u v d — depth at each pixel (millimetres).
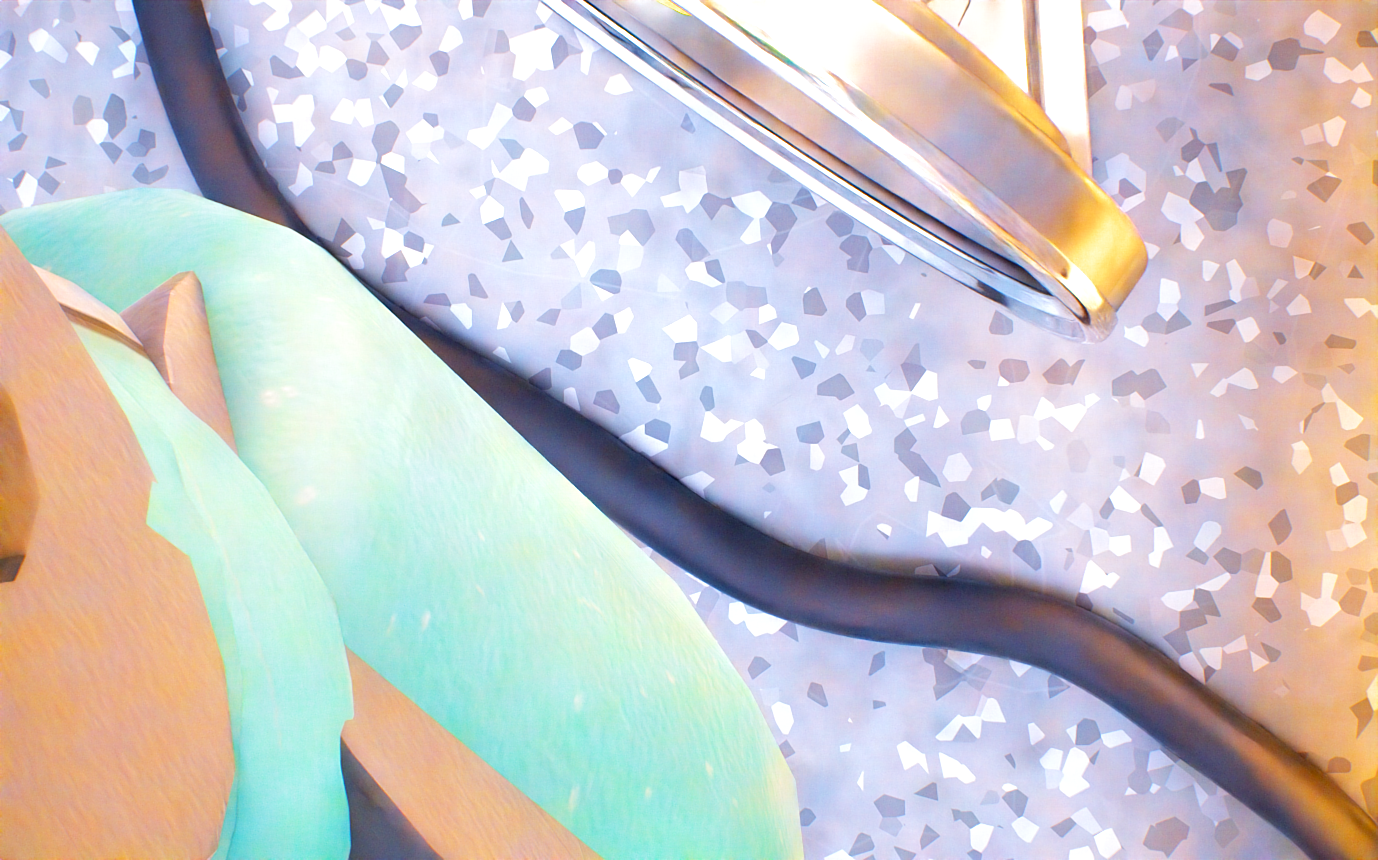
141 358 80
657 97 321
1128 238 256
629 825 88
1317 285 306
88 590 67
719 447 323
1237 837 313
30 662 62
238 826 73
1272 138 306
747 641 324
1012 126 242
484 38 325
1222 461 310
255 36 331
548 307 326
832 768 323
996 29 309
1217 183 308
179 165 334
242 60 331
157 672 67
